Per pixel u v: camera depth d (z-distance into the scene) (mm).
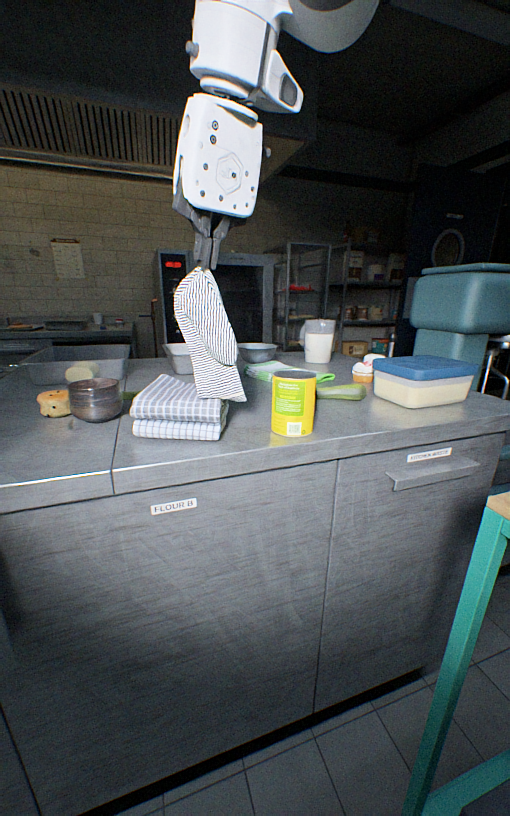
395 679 1024
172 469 474
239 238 3089
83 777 649
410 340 2849
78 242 2694
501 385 4386
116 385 606
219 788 792
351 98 2711
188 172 370
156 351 2831
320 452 553
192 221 426
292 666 758
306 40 345
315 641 757
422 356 831
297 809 761
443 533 790
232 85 342
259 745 869
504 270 989
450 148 2985
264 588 651
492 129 2630
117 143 2464
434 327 1111
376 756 851
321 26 303
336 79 2479
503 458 1120
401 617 843
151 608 576
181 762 734
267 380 933
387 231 3555
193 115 349
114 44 1605
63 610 521
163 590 572
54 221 2603
